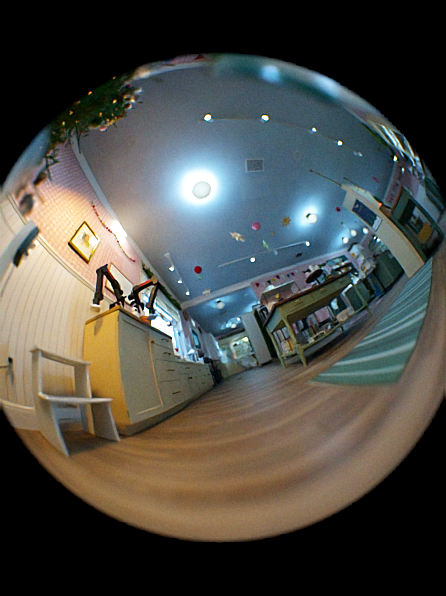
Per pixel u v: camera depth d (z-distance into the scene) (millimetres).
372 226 1177
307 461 112
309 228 3210
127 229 1925
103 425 354
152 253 2570
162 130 810
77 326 736
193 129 922
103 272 936
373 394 167
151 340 1155
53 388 298
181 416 856
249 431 384
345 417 180
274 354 4344
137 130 666
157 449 308
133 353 837
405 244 648
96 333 764
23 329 216
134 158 1022
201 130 961
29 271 305
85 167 697
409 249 597
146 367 916
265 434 319
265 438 292
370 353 409
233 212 2371
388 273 1799
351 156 1104
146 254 2531
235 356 8044
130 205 1609
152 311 1150
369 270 2178
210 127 939
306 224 3056
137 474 120
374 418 92
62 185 459
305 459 121
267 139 1174
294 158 1480
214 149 1275
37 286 385
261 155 1445
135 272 2118
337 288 1496
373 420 90
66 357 397
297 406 436
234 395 1262
